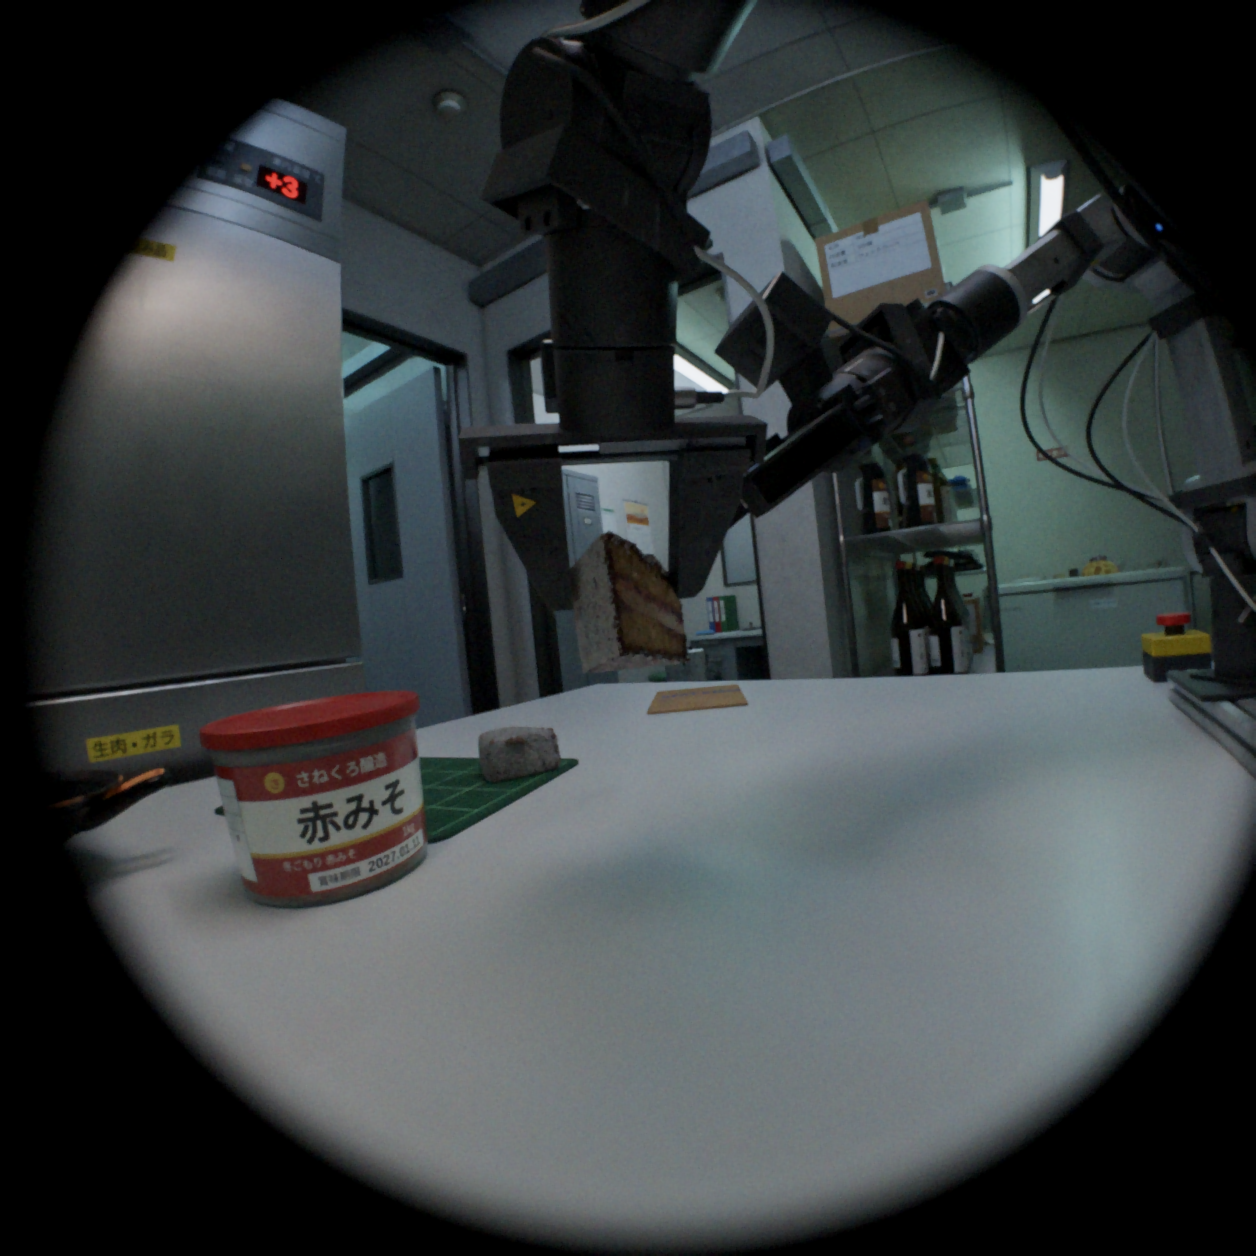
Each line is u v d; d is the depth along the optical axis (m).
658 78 0.180
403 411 2.369
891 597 2.669
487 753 0.518
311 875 0.290
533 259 2.036
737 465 0.278
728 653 4.281
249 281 0.799
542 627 2.262
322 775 0.293
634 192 0.202
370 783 0.312
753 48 1.368
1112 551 3.420
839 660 1.712
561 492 0.272
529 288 2.157
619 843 0.357
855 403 0.316
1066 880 0.240
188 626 0.714
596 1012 0.196
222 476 0.765
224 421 0.769
